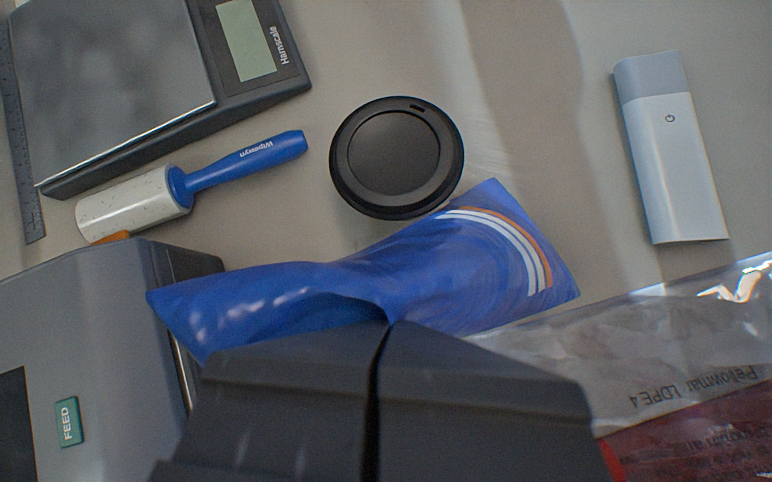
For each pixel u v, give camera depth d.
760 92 0.332
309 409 0.065
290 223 0.428
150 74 0.458
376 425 0.079
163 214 0.434
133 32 0.478
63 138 0.477
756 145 0.326
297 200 0.431
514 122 0.383
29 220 0.532
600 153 0.357
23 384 0.289
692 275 0.322
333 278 0.149
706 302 0.316
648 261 0.332
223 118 0.448
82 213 0.446
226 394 0.070
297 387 0.067
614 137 0.357
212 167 0.428
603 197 0.350
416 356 0.077
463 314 0.175
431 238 0.201
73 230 0.509
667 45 0.359
